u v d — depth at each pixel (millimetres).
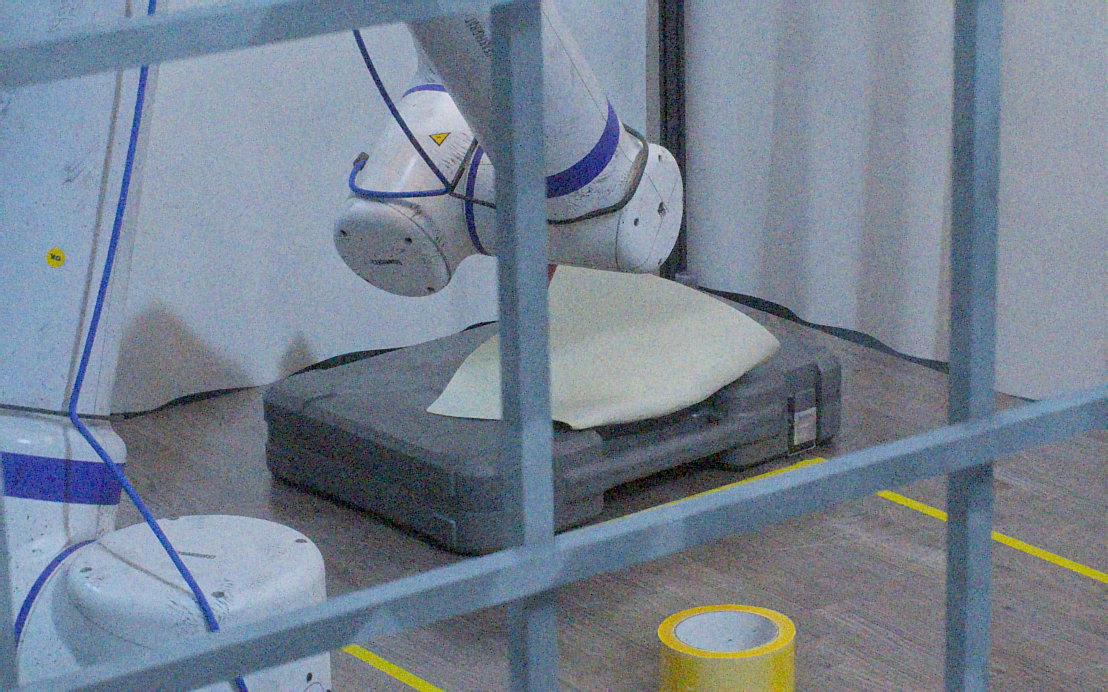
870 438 3046
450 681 2539
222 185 3159
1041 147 3061
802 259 3377
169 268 3158
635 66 3464
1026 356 3134
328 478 2905
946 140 3182
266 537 2027
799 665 2554
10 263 2042
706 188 3472
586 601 2686
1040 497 2891
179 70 3110
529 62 265
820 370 2996
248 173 3165
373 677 2549
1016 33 3052
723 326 2922
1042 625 2618
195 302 3184
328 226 3268
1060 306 3095
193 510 2904
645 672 2547
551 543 277
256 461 3022
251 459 3027
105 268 2034
